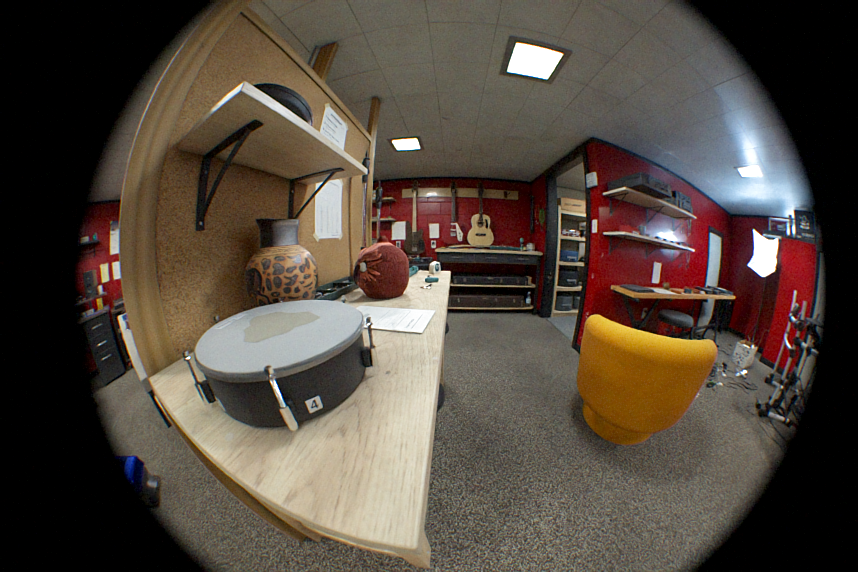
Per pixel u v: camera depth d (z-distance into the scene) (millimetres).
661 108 553
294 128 250
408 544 64
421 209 3146
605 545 213
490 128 1505
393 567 254
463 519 488
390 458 139
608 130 1104
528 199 3070
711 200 1253
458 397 1288
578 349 1775
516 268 3311
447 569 265
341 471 116
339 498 90
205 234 242
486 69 765
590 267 1645
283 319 238
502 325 2551
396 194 3097
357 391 225
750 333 807
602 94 723
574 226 3133
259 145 256
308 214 645
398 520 82
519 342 2080
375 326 423
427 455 147
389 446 152
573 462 691
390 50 586
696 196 1291
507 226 3174
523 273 3325
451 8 332
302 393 155
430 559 306
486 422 1056
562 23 311
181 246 180
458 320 2726
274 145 282
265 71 215
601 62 465
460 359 1779
